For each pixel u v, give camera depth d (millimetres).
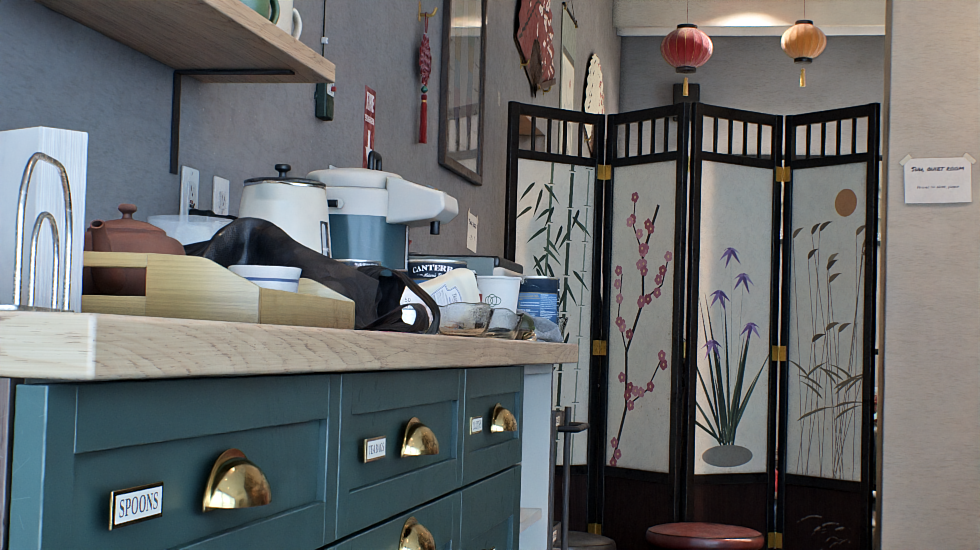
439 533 1901
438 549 1937
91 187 2238
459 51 4769
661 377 5368
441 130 4540
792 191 5532
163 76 2491
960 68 5148
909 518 5108
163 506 1051
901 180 5161
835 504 5295
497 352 2122
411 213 2814
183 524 1087
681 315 5301
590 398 5604
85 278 1364
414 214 2813
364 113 3711
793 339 5493
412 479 1749
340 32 3494
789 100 9618
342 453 1458
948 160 5139
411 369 1789
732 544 4756
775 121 5545
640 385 5456
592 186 5637
